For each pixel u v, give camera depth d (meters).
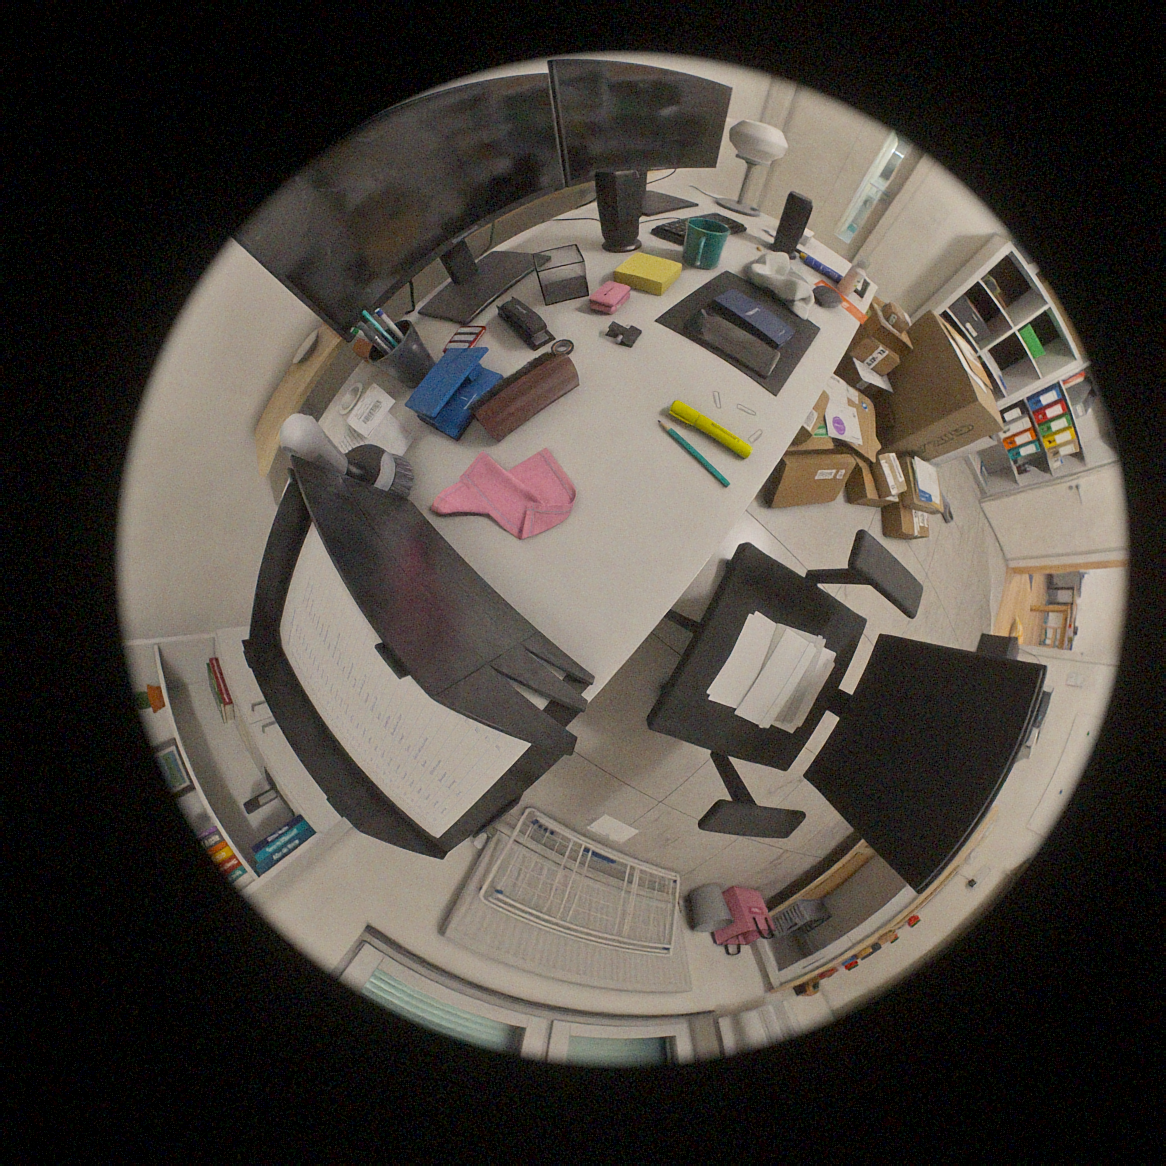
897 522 0.944
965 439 0.557
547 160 0.149
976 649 0.993
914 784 0.214
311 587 0.172
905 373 0.660
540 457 0.325
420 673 0.122
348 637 0.169
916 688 0.332
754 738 0.563
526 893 0.591
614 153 0.174
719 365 0.339
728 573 0.604
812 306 0.351
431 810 0.162
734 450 0.321
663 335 0.342
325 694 0.168
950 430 0.571
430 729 0.165
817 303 0.352
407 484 0.319
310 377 0.286
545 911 0.517
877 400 0.869
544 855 0.908
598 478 0.329
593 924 0.544
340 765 0.152
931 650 0.334
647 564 0.323
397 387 0.342
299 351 0.274
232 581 0.361
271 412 0.286
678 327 0.340
